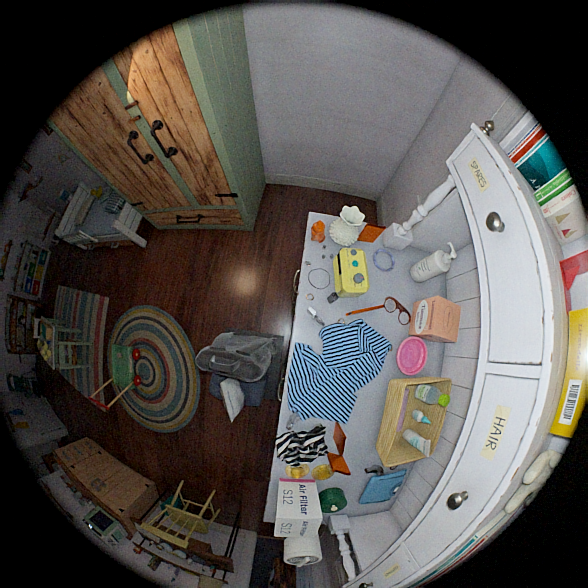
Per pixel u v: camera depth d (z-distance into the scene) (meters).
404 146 0.903
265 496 1.232
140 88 0.204
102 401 1.311
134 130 0.426
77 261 1.548
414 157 0.868
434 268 0.456
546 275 0.067
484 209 0.165
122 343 1.416
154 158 0.669
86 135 0.271
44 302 1.457
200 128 0.539
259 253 1.538
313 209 1.601
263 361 0.667
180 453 1.283
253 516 1.175
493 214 0.133
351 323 0.555
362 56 0.301
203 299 1.484
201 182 0.941
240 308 1.476
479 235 0.189
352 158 1.187
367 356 0.520
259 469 1.285
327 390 0.521
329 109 0.771
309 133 1.014
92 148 0.388
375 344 0.532
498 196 0.128
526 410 0.070
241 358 0.618
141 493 0.883
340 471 0.407
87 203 1.192
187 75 0.238
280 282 1.506
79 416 1.242
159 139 0.545
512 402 0.097
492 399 0.132
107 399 1.323
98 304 1.465
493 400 0.130
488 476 0.074
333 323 0.557
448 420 0.418
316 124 0.921
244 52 0.310
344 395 0.521
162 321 1.452
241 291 1.494
